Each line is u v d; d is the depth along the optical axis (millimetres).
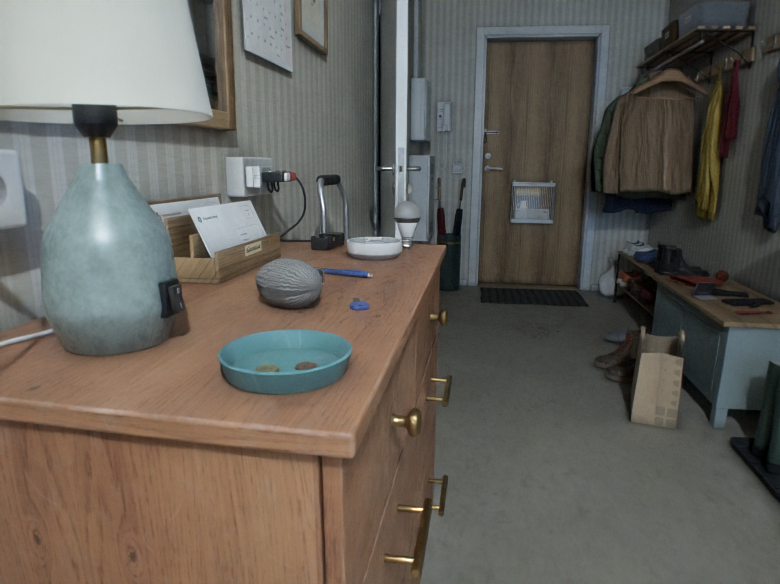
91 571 450
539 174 4510
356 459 433
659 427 2116
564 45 4247
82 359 495
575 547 1438
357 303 688
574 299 4172
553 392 2458
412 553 919
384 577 611
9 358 494
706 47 3036
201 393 424
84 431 415
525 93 4382
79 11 399
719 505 1608
